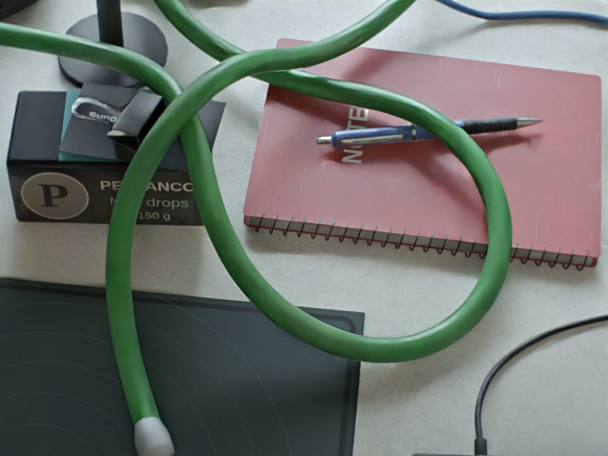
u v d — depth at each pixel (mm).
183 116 834
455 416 822
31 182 863
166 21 1002
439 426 818
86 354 836
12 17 1001
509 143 929
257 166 911
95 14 993
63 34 913
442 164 917
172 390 823
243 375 831
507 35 1004
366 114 940
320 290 871
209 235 825
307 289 871
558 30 1009
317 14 1010
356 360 832
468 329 846
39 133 864
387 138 915
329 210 892
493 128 926
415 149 923
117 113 870
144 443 782
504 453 808
